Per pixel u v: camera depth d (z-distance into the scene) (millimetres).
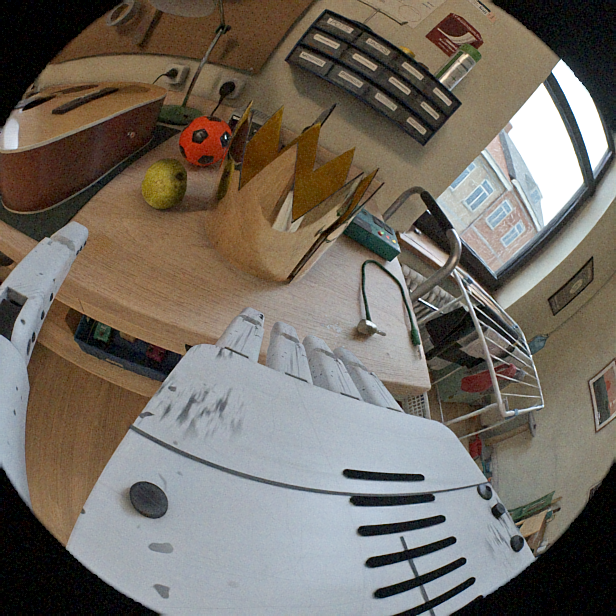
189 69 431
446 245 1180
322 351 123
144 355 765
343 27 288
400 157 686
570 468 691
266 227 248
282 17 311
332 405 52
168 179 239
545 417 1336
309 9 296
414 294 538
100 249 208
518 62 239
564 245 899
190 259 273
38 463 289
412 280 1002
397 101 488
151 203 254
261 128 281
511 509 955
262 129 283
